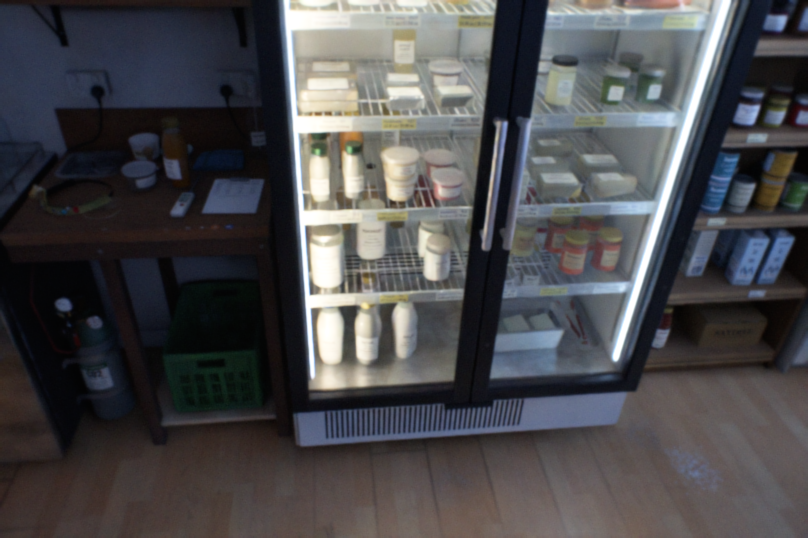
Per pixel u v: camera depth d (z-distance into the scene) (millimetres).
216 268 2387
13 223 1652
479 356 1850
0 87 1921
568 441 2217
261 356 2171
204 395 2101
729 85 1442
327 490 2019
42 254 1651
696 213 1641
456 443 2193
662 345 2462
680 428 2283
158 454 2116
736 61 1411
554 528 1932
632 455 2174
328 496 2000
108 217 1693
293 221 1516
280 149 1405
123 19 1851
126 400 2217
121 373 2160
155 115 2007
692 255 2303
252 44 1933
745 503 2029
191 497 1983
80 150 2043
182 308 2244
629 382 1992
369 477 2065
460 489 2037
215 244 1694
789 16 1877
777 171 2048
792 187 2105
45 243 1634
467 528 1922
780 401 2413
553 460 2146
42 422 1900
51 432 1930
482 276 1679
